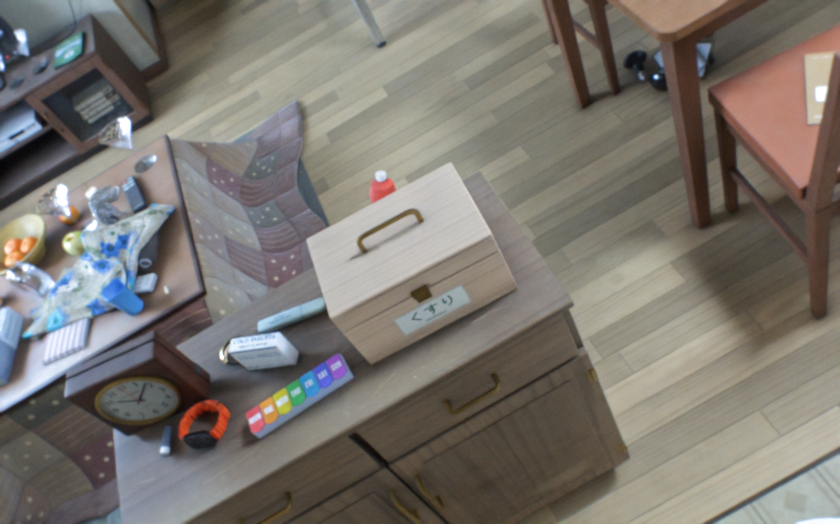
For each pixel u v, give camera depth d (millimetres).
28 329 2129
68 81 3072
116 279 1986
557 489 1584
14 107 3299
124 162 2505
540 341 1192
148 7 3959
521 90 2569
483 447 1347
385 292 1098
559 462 1501
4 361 2067
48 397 2023
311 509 1283
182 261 2083
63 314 2088
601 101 2396
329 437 1155
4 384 2052
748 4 1528
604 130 2317
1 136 3177
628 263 2001
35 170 3350
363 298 1096
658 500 1619
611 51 2260
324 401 1198
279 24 3458
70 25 3268
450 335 1184
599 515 1646
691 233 1984
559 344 1218
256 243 2464
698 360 1771
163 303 2008
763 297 1805
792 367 1681
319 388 1185
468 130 2548
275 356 1244
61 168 3356
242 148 2769
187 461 1228
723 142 1764
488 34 2826
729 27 2382
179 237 2152
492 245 1099
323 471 1215
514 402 1287
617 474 1684
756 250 1885
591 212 2147
